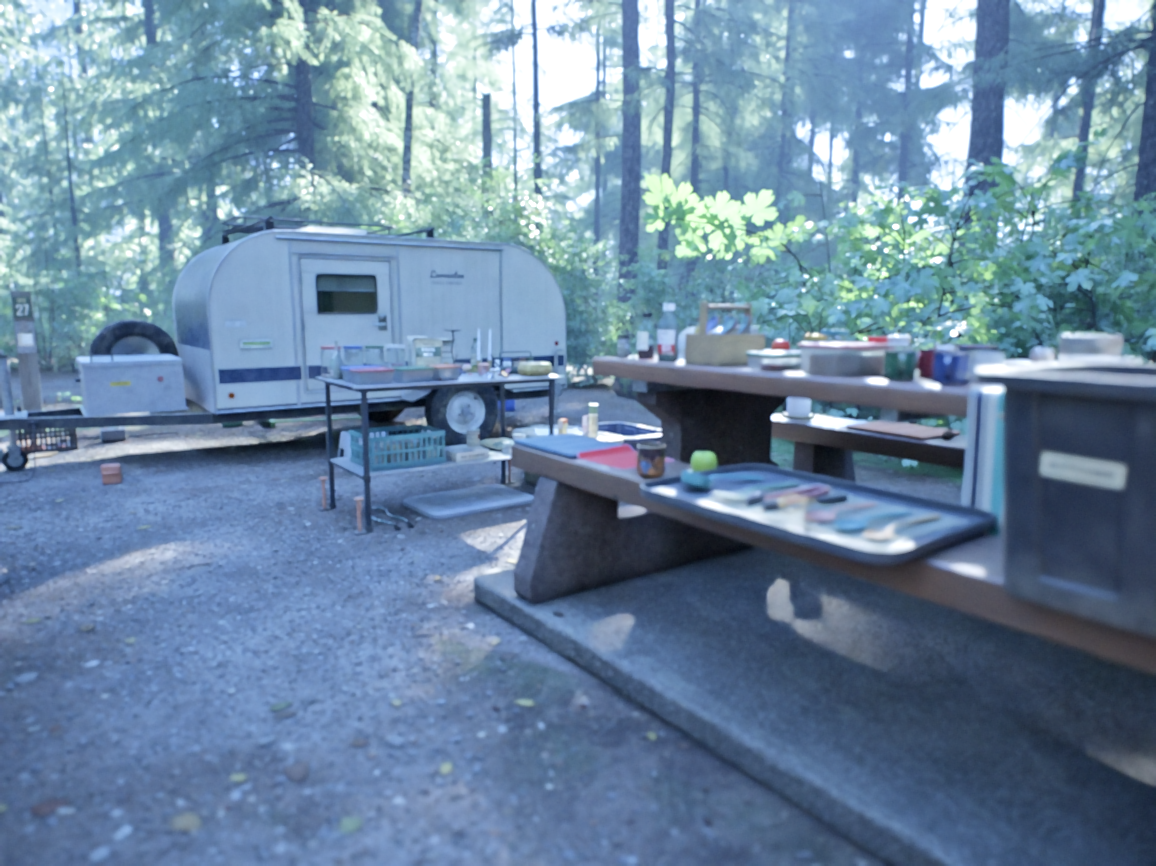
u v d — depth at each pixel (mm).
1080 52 10468
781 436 3459
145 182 20632
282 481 4755
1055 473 1205
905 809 1501
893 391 1915
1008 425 1252
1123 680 2044
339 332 5395
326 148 14096
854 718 1841
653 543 2837
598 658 2202
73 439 5848
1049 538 1228
